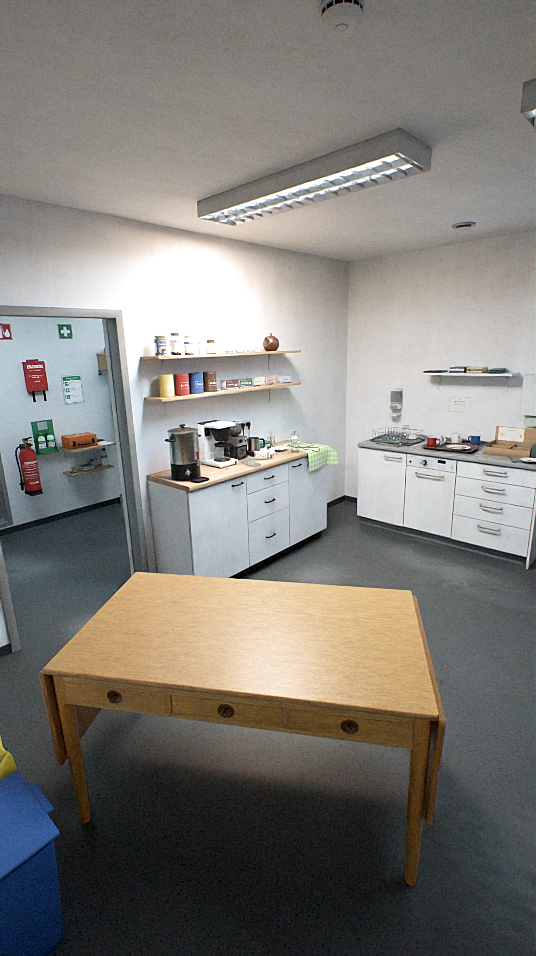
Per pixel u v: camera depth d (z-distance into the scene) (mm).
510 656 2695
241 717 1514
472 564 3816
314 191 2317
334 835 1743
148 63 1381
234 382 3711
